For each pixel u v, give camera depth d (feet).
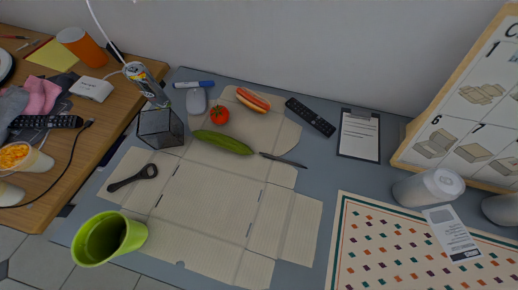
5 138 1.648
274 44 1.535
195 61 1.983
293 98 1.806
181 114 1.810
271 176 1.528
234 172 1.544
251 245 1.312
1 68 1.962
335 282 1.228
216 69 1.995
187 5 1.466
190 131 1.727
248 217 1.391
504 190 1.422
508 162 1.329
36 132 1.710
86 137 1.701
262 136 1.691
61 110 1.815
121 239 1.327
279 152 1.621
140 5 1.593
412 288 1.216
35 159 1.449
